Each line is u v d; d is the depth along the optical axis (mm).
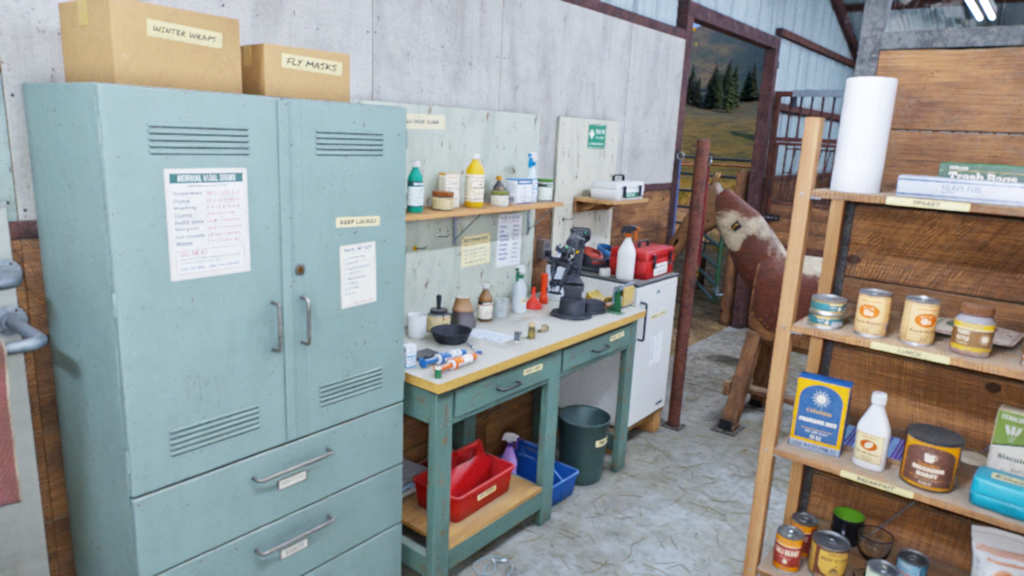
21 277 1772
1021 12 6903
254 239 1867
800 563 2023
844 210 2066
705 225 4453
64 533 2073
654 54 4377
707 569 2887
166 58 1710
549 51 3520
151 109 1601
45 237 1842
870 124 1680
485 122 3203
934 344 1705
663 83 4539
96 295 1680
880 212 2030
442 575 2627
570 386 4020
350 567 2375
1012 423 1748
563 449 3528
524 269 3357
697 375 5264
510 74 3312
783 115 6701
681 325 4139
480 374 2545
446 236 3047
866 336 1743
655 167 4659
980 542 1855
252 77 2011
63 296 1823
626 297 3492
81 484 1954
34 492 1981
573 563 2883
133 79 1654
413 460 3253
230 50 1847
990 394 1925
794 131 7053
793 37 6356
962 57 1852
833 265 2093
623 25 4029
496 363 2610
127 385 1669
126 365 1659
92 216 1624
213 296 1803
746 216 4270
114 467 1774
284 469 2082
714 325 6735
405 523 2778
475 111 3136
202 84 1798
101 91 1512
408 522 2769
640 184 3953
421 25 2821
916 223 1976
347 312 2166
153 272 1670
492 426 3705
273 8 2301
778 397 1876
